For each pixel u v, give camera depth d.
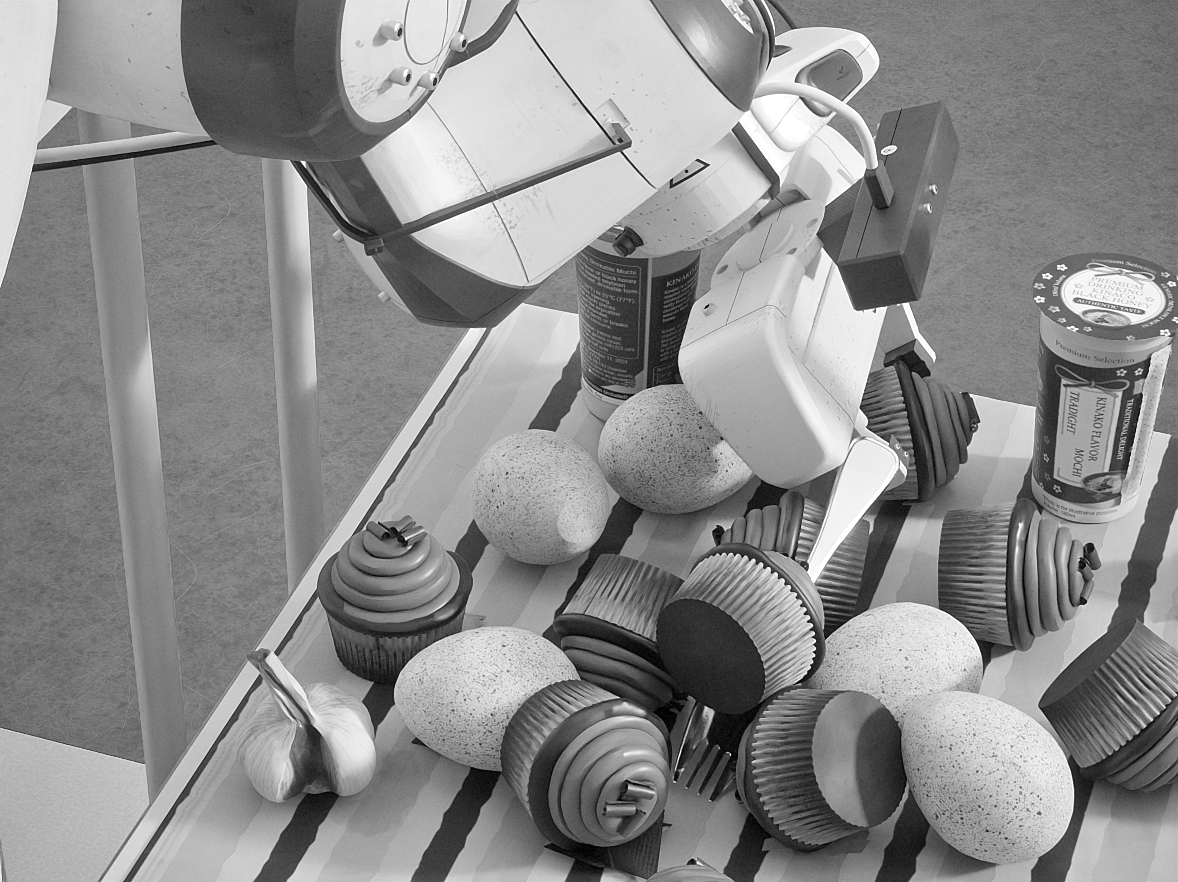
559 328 1.473
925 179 1.269
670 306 1.369
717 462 1.323
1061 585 1.250
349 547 1.247
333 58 0.755
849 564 1.250
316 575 1.319
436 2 0.775
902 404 1.330
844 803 1.146
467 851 1.179
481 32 1.167
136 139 1.098
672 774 1.217
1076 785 1.214
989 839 1.147
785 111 1.265
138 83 0.777
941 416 1.333
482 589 1.311
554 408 1.422
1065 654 1.281
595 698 1.163
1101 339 1.282
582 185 1.151
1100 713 1.179
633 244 1.283
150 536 1.337
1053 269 1.324
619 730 1.152
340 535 1.342
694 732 1.216
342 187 1.072
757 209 1.273
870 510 1.361
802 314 1.280
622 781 1.142
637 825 1.149
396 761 1.221
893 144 1.300
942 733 1.146
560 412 1.419
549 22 1.144
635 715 1.161
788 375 1.234
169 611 1.369
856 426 1.290
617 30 1.134
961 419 1.342
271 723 1.185
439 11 0.778
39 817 1.990
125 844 1.182
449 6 0.783
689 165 1.247
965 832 1.149
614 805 1.141
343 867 1.171
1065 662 1.276
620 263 1.349
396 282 1.156
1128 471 1.336
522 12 1.154
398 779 1.212
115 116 0.805
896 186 1.268
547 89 1.139
